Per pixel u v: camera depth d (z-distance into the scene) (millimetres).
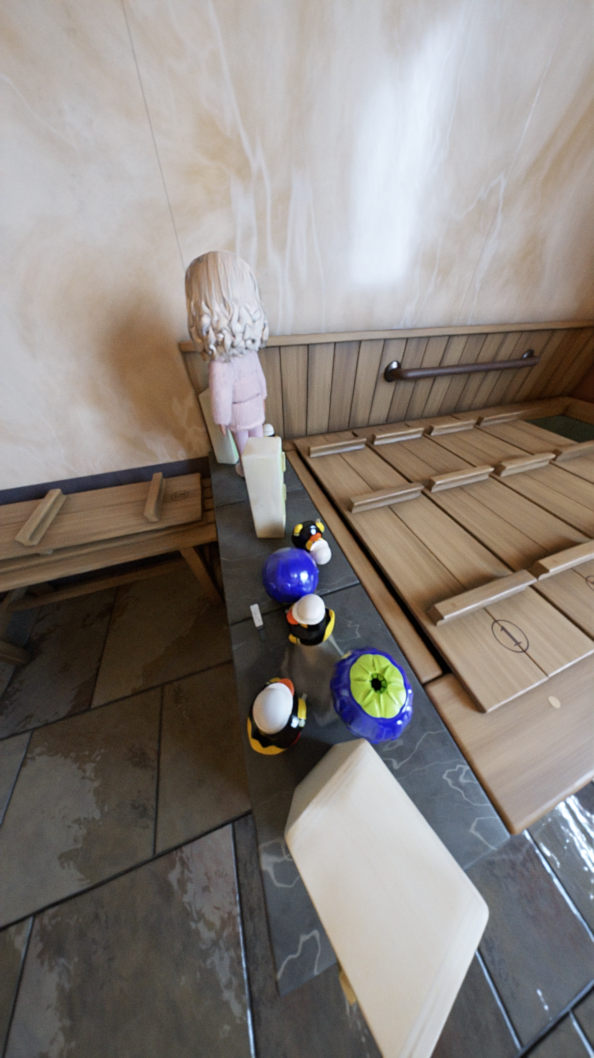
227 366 455
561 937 454
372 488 656
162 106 407
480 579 446
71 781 618
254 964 440
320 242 585
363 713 248
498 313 851
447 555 487
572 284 866
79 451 721
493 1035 390
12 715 717
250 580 465
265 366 719
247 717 313
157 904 487
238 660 363
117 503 701
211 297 378
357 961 94
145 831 559
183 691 764
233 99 423
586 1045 380
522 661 345
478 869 516
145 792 605
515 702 321
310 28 401
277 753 288
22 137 385
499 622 387
